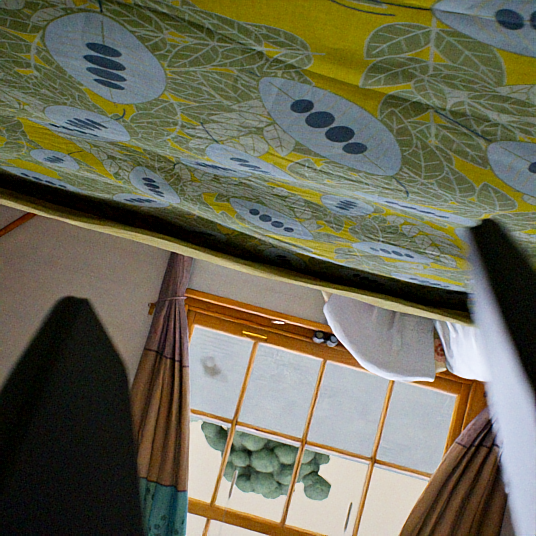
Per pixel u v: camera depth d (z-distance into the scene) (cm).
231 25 25.5
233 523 287.3
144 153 54.7
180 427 274.3
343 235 59.7
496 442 271.3
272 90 30.0
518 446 5.2
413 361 267.4
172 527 267.2
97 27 27.5
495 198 34.8
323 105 30.2
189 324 298.7
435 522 268.0
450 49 23.0
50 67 33.4
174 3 24.8
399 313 266.7
